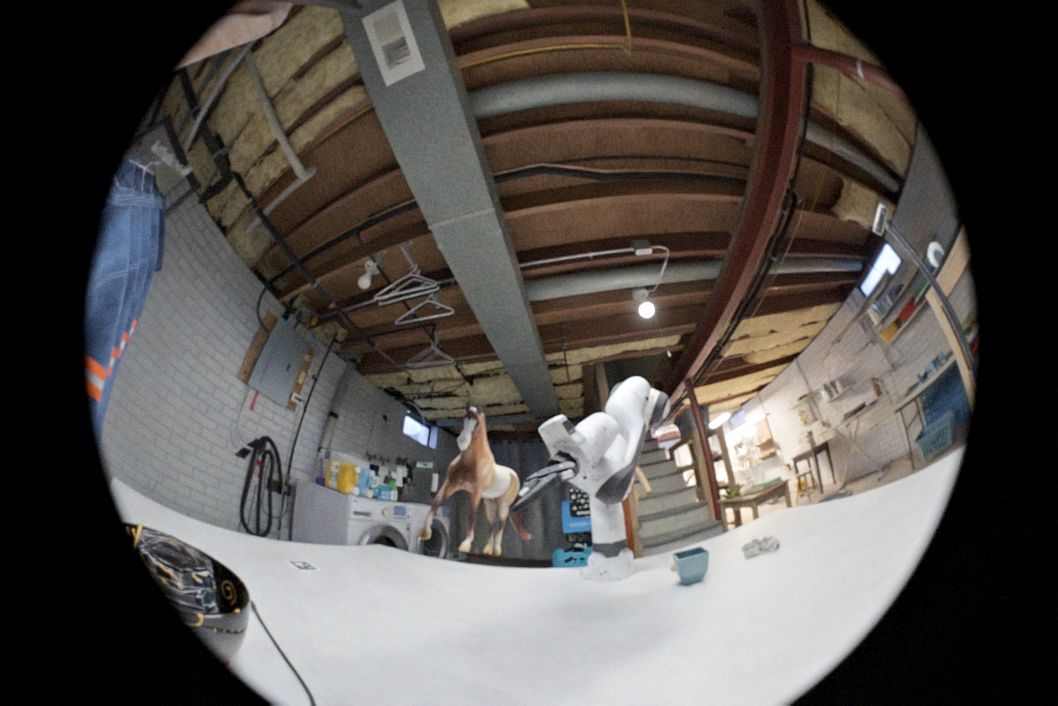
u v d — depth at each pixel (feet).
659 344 7.315
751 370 10.144
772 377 10.949
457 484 0.800
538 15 1.363
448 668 0.441
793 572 0.520
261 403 3.841
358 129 2.811
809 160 2.111
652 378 11.275
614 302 5.799
